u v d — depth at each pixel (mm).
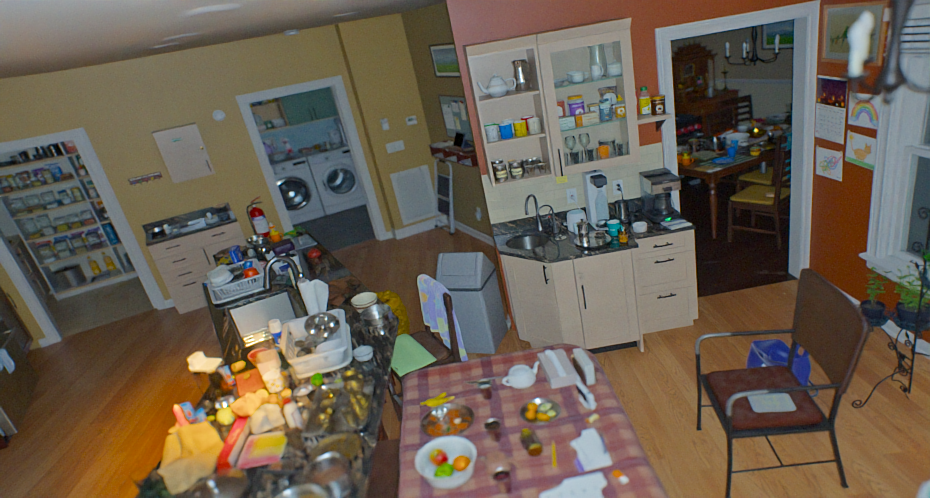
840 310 2585
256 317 3998
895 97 3385
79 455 4073
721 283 4840
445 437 2414
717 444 3193
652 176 4018
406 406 2795
